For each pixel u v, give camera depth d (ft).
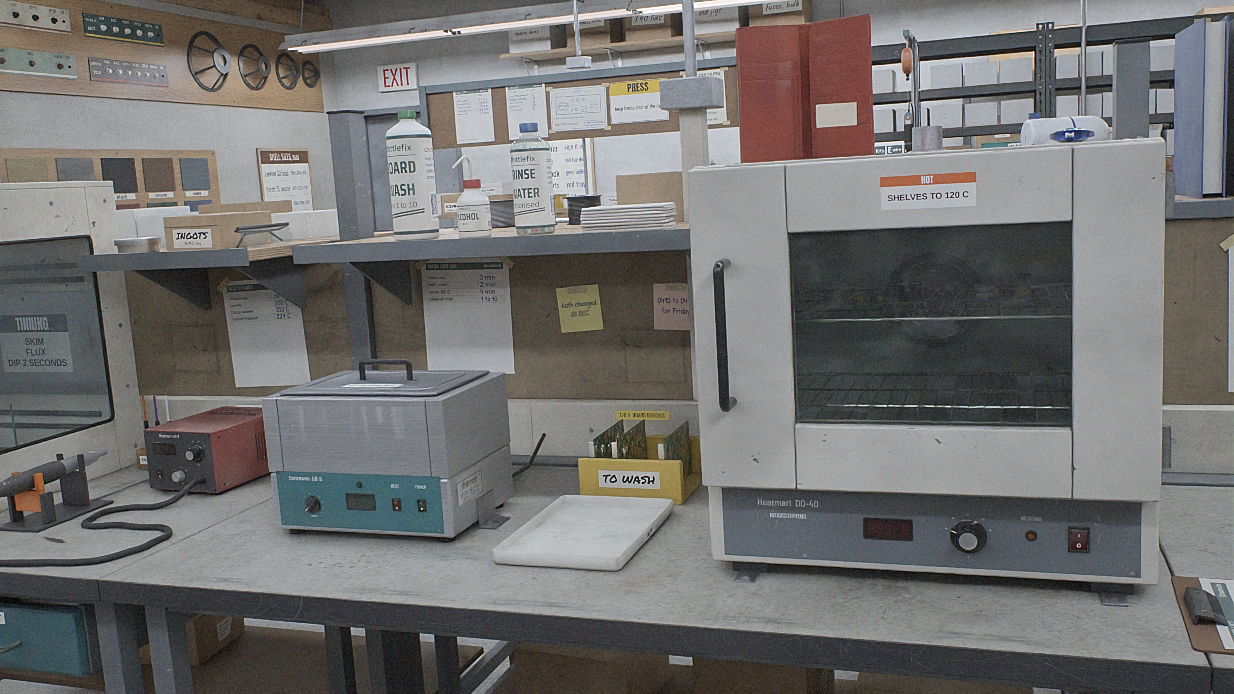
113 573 5.513
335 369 7.881
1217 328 6.008
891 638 4.213
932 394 5.982
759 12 23.011
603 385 7.230
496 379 6.105
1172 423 6.044
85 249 7.801
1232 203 5.855
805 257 6.088
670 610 4.615
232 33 23.893
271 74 25.170
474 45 26.375
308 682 9.503
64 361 8.008
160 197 21.798
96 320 7.588
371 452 5.685
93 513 6.635
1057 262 5.673
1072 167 4.126
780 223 4.500
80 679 9.843
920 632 4.252
